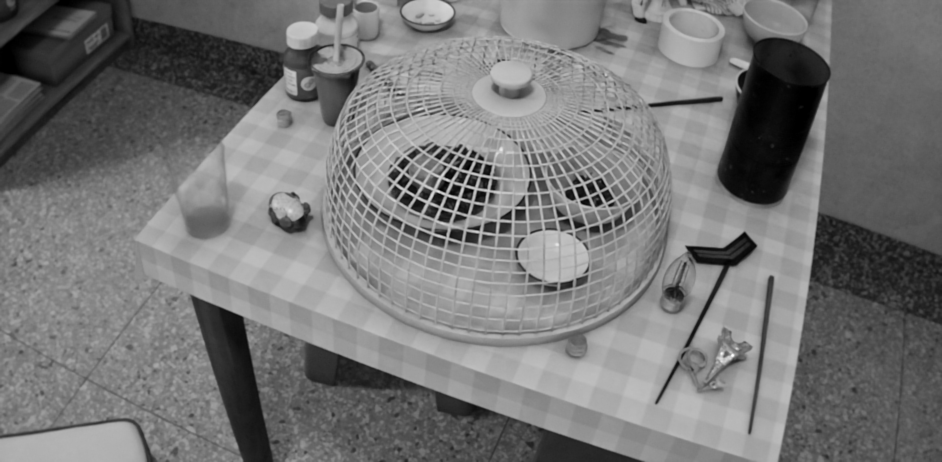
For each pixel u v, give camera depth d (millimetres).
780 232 1055
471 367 885
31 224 1994
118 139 2241
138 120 2302
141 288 1882
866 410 1758
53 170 2139
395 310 916
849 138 1890
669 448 852
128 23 2481
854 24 1700
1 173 2119
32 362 1704
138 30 2538
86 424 1240
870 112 1822
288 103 1172
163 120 2307
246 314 975
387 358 925
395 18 1340
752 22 1317
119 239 1982
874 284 2035
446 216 1007
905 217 1960
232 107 2360
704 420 852
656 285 980
